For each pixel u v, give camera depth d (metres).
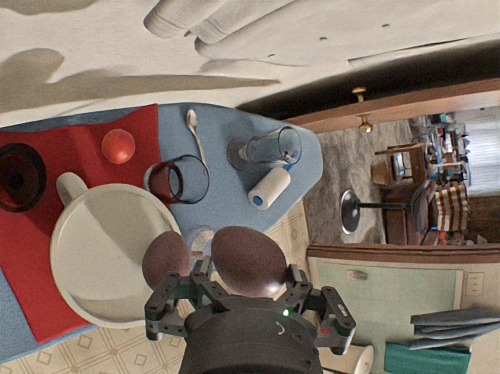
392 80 1.269
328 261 2.217
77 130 0.446
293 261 2.212
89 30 0.308
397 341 1.872
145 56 0.462
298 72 0.845
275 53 0.452
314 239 2.420
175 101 0.919
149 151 0.542
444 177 5.408
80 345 1.104
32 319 0.357
